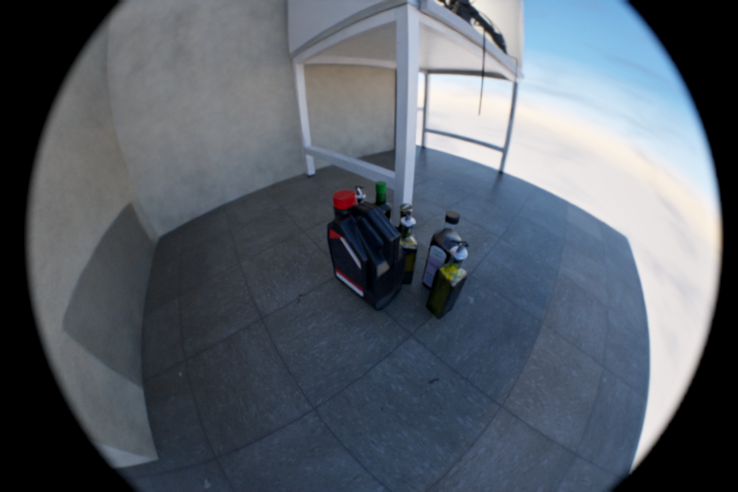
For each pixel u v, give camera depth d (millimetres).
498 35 665
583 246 732
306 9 561
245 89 870
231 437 247
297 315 543
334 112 1351
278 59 882
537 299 539
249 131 1034
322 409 344
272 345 463
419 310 556
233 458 205
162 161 722
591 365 307
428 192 1143
